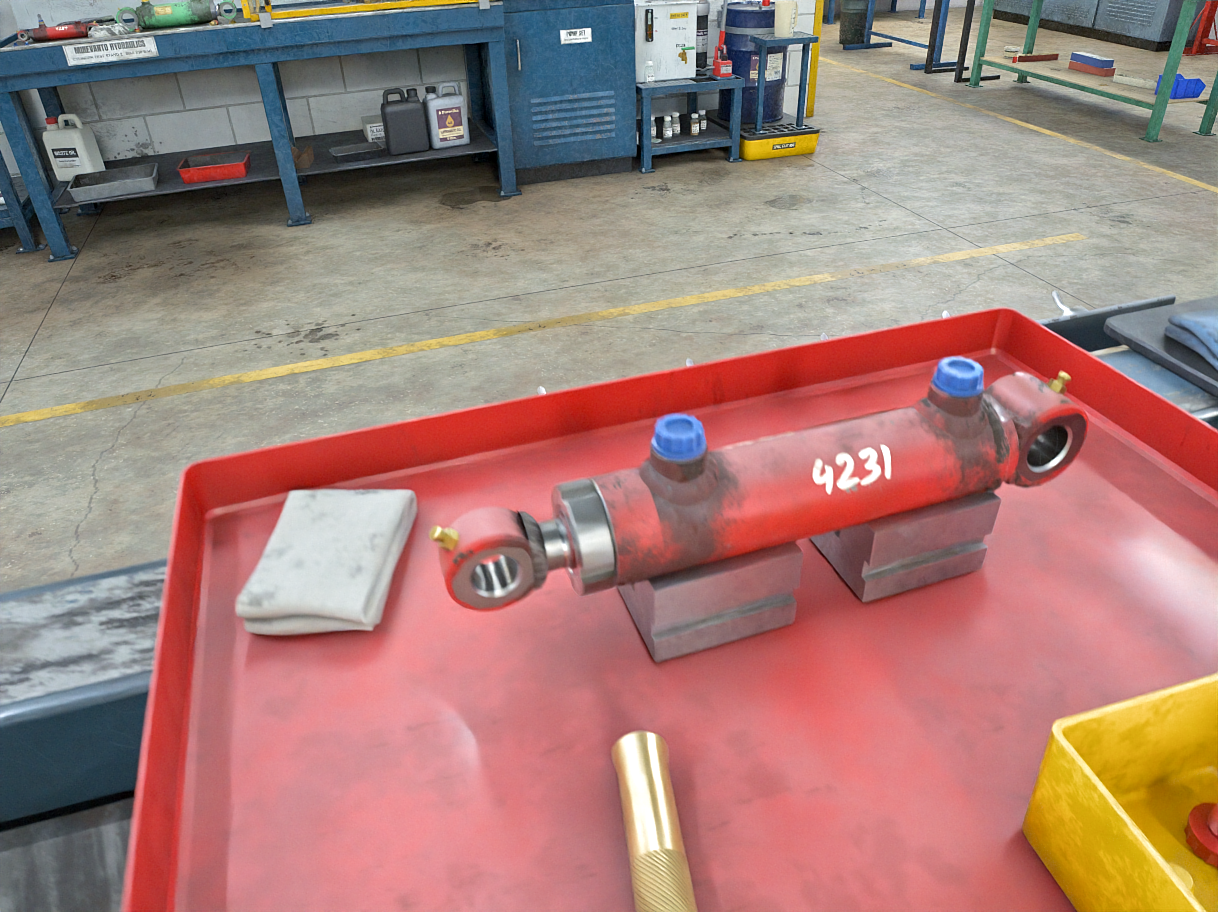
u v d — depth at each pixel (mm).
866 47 7336
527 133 4091
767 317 2932
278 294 3216
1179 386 587
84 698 385
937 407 399
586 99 4094
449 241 3628
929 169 4329
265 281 3327
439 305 3086
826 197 3986
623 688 380
